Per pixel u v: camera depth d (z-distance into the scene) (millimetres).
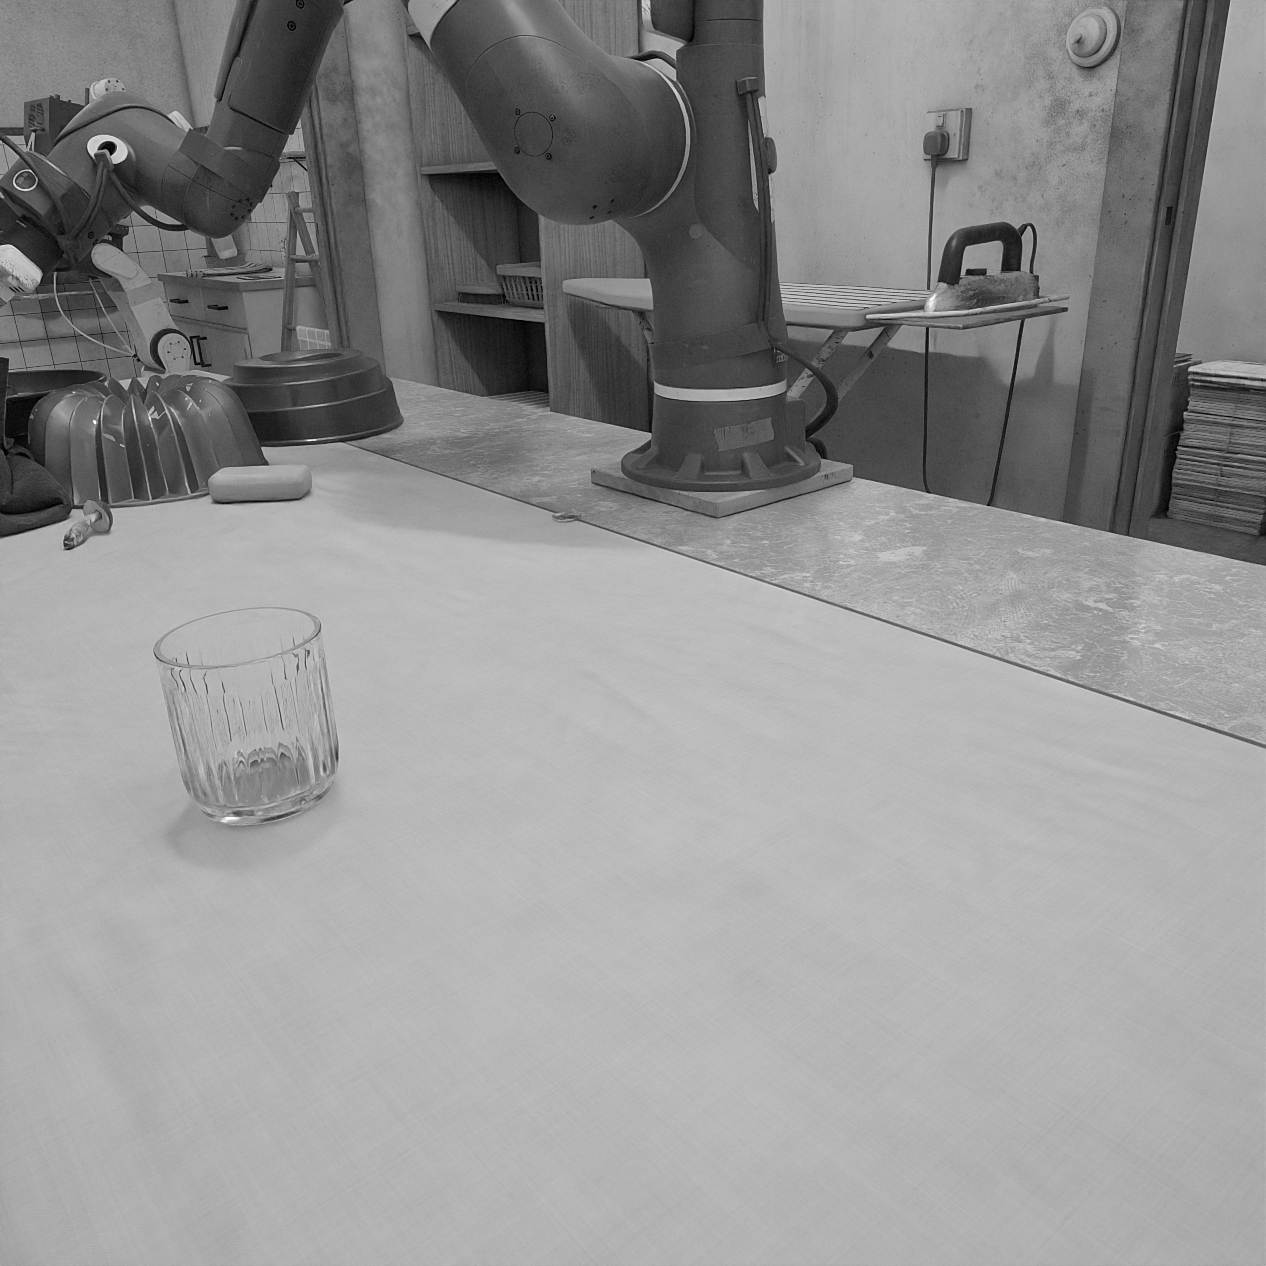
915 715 629
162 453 1140
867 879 483
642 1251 317
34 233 1072
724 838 517
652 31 898
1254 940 436
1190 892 466
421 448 1344
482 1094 374
